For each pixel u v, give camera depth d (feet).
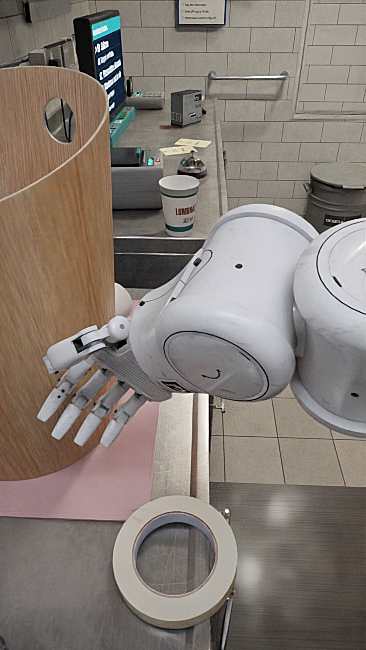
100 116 1.402
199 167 4.123
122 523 1.546
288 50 7.287
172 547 1.481
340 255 0.696
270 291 0.750
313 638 3.832
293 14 6.998
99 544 1.489
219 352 0.742
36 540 1.500
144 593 1.305
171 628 1.278
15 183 1.757
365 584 4.171
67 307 1.305
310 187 7.866
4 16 4.077
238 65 7.443
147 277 3.439
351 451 5.341
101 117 1.395
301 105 7.757
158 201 3.538
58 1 5.374
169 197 3.053
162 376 0.931
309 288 0.674
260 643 3.804
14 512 1.566
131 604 1.283
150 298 1.030
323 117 7.854
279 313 0.743
